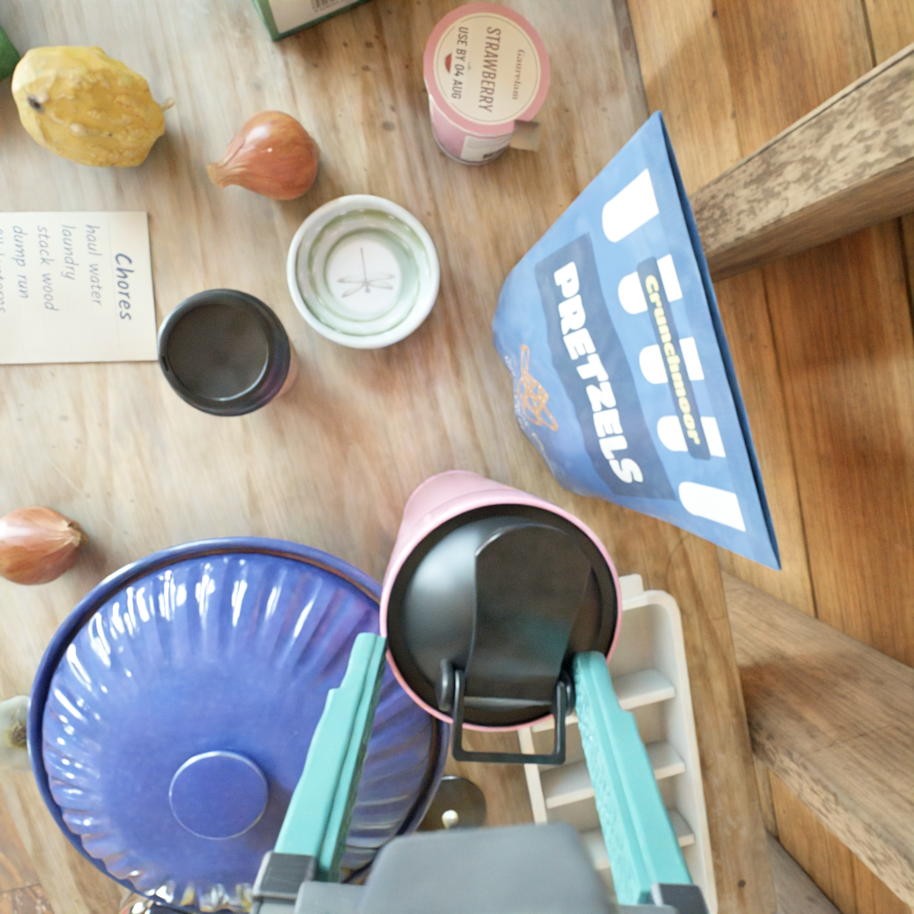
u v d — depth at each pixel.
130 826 0.309
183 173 0.378
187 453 0.398
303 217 0.391
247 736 0.309
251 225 0.387
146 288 0.382
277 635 0.317
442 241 0.404
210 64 0.373
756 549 0.230
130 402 0.390
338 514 0.416
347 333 0.387
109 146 0.332
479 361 0.416
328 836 0.145
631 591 0.408
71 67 0.303
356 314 0.393
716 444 0.232
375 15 0.382
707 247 0.375
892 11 0.364
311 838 0.143
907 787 0.372
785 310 0.540
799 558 0.614
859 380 0.474
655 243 0.224
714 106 0.563
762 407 0.613
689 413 0.244
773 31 0.466
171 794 0.295
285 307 0.396
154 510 0.400
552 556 0.206
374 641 0.222
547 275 0.302
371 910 0.050
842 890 0.681
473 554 0.206
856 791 0.380
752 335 0.599
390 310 0.396
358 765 0.174
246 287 0.391
